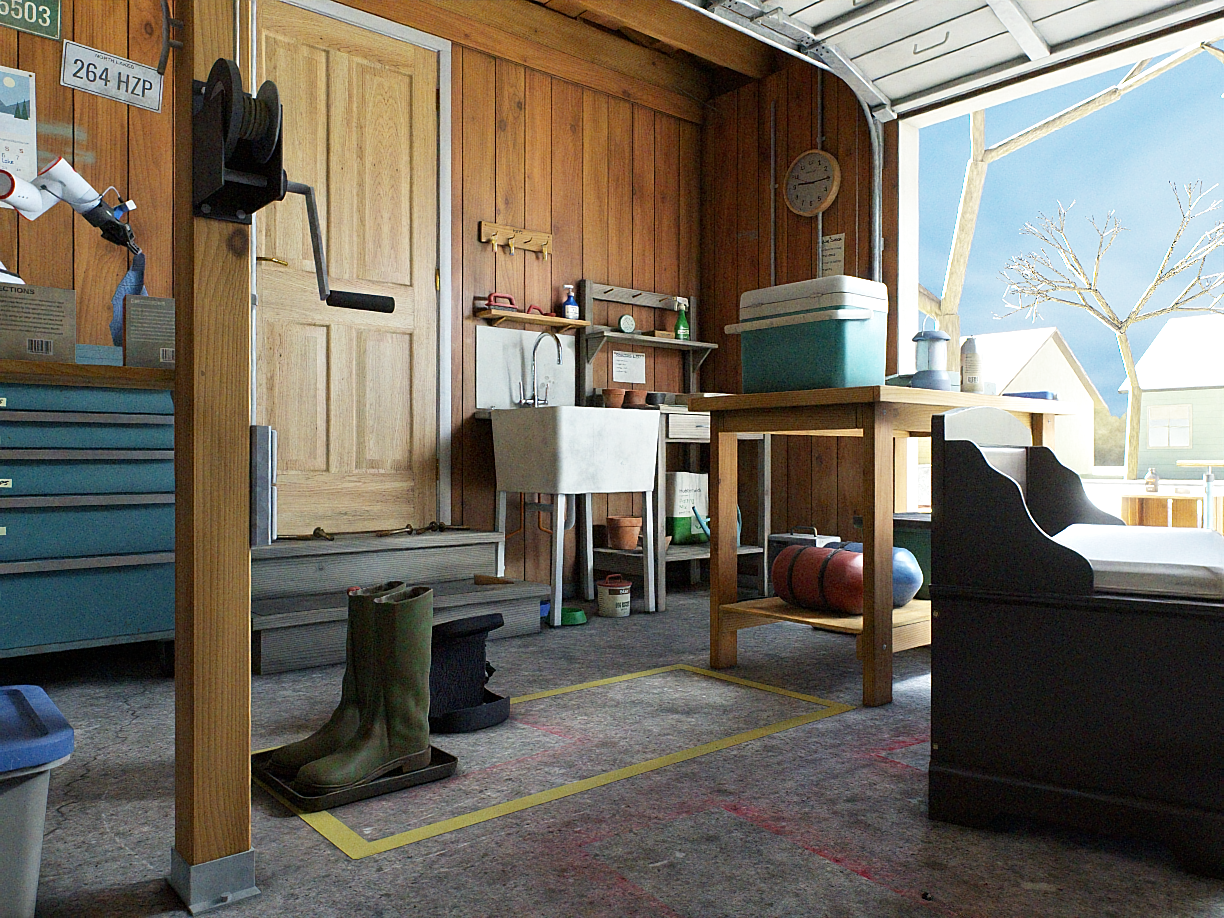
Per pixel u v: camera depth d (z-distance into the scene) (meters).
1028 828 1.621
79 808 1.710
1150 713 1.489
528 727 2.224
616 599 3.752
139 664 2.895
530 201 4.118
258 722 2.264
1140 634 1.497
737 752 2.037
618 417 3.669
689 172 4.777
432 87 3.797
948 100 3.748
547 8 4.302
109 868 1.461
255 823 1.641
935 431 1.672
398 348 3.702
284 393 3.401
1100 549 1.771
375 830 1.611
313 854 1.513
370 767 1.823
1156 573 1.532
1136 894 1.377
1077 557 1.547
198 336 1.342
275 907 1.335
